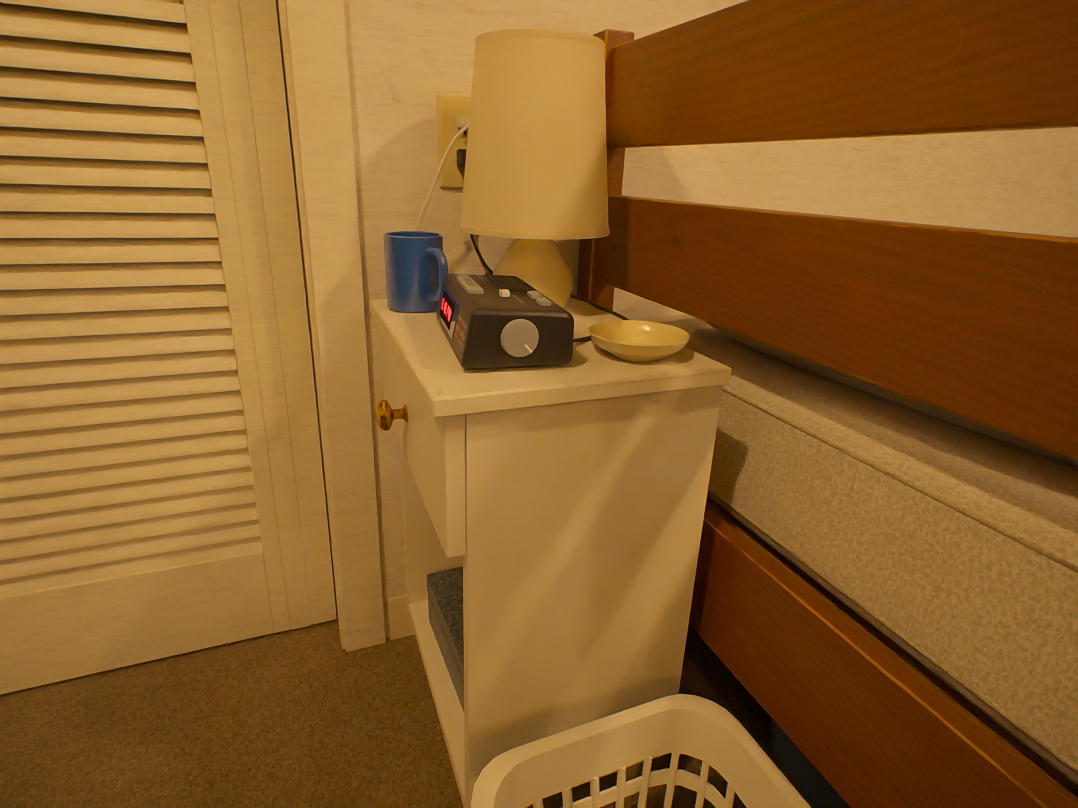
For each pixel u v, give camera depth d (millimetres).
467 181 687
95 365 804
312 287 796
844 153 1037
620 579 621
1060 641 402
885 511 514
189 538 921
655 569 635
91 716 867
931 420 544
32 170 715
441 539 553
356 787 779
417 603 964
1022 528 420
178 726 855
